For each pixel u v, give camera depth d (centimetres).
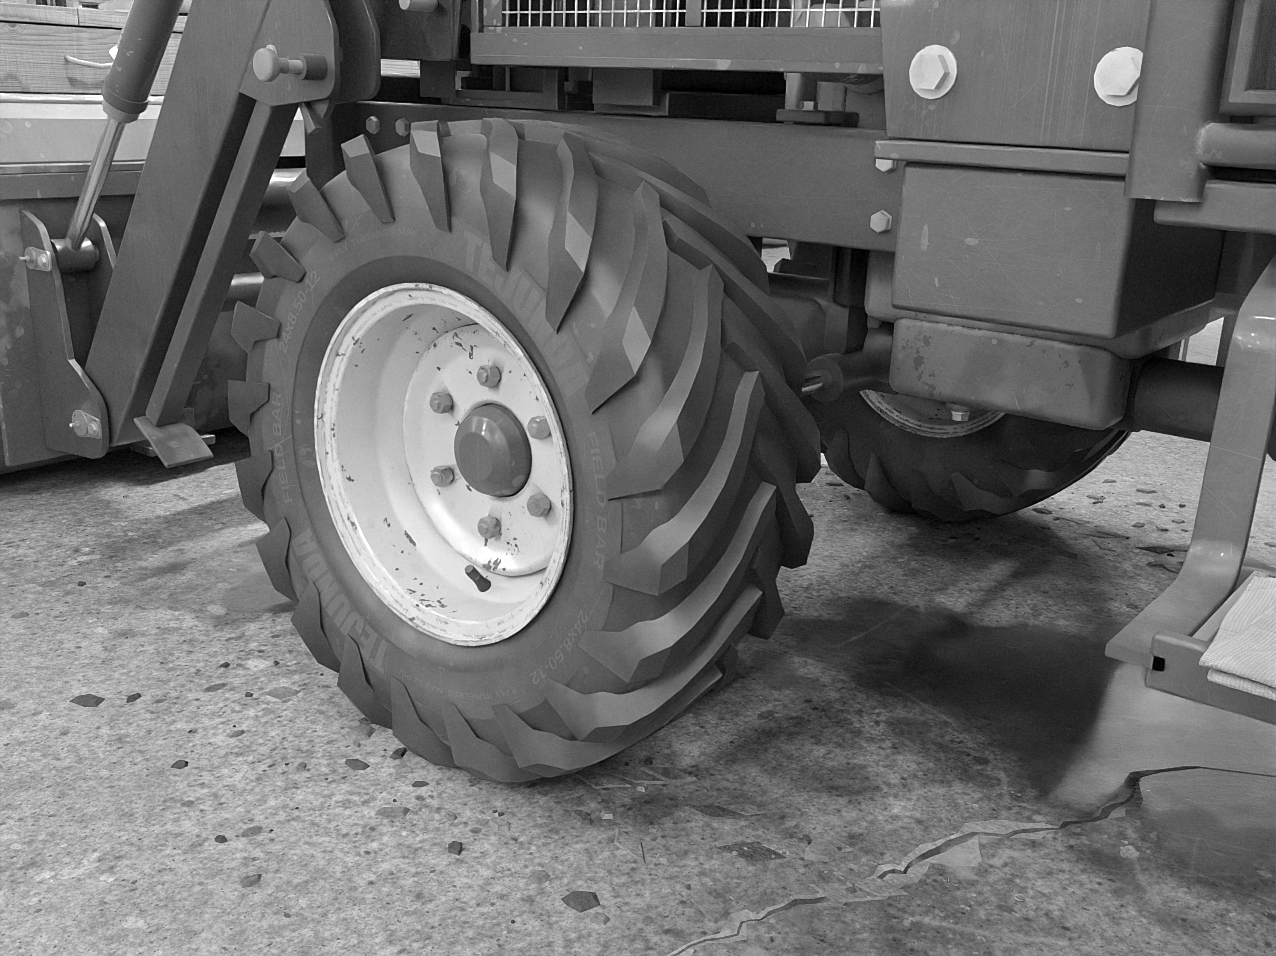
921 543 192.7
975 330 132.2
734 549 102.9
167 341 174.8
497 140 102.7
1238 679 56.8
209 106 152.7
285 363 124.0
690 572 98.2
